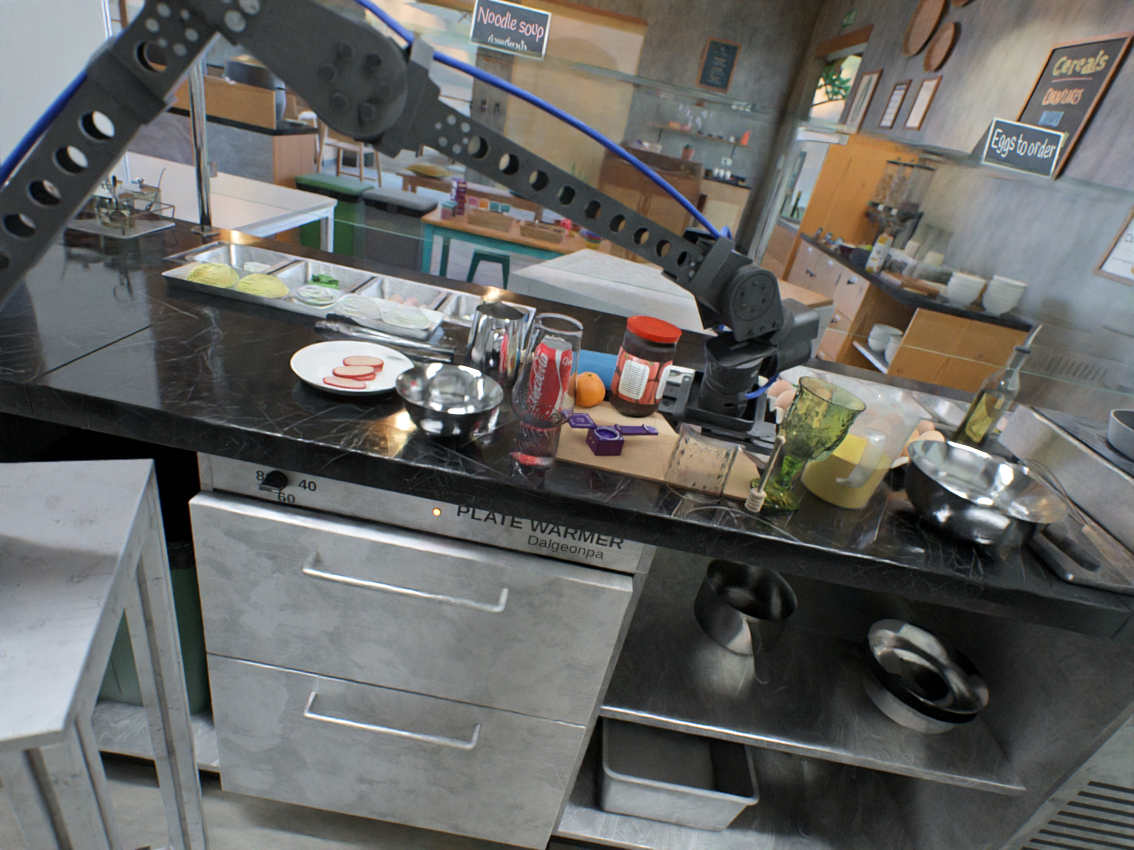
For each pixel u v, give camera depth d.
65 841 0.454
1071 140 2.835
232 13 0.336
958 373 2.962
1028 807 0.993
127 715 1.136
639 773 1.238
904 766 0.996
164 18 0.347
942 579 0.752
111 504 0.577
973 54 3.792
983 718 1.120
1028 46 3.290
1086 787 0.959
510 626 0.835
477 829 1.070
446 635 0.852
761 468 0.887
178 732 0.807
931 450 0.906
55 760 0.404
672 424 0.773
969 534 0.779
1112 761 0.928
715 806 1.115
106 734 1.099
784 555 0.751
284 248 1.376
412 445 0.758
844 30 6.153
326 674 0.907
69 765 0.411
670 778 1.242
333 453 0.725
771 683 1.093
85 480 0.599
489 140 0.444
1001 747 1.068
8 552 0.505
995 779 1.009
